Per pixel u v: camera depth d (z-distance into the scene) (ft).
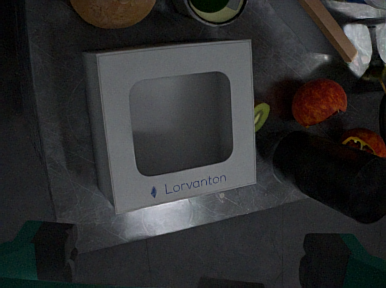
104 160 1.961
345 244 0.435
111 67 1.787
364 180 2.408
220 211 2.585
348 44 2.178
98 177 2.201
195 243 6.116
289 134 2.597
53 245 0.397
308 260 0.464
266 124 2.554
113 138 1.871
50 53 1.985
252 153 2.164
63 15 1.960
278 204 2.741
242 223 6.340
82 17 1.848
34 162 4.963
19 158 4.881
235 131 2.095
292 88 2.560
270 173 2.655
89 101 2.061
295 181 2.453
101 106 1.817
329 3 2.510
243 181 2.186
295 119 2.625
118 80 1.813
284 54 2.480
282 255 6.805
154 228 2.445
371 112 2.857
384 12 2.693
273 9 2.378
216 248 6.277
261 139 2.567
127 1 1.738
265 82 2.479
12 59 4.563
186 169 2.048
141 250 5.814
